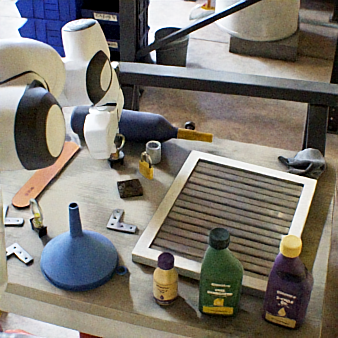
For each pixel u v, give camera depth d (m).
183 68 1.949
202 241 1.256
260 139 2.954
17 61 0.856
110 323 1.205
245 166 1.441
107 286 1.177
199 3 4.193
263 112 3.138
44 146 0.794
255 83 1.889
